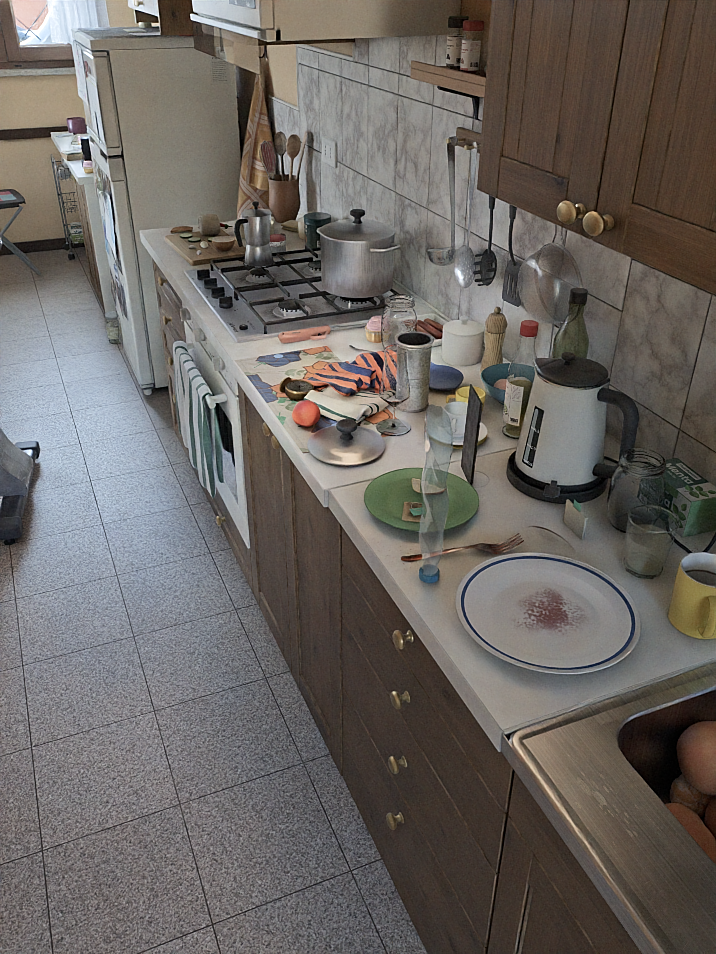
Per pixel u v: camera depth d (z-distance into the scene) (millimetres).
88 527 2959
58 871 1855
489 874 1236
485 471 1563
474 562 1329
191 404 2433
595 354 1669
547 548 1361
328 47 2611
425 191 2191
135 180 3357
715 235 902
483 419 1738
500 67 1203
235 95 3345
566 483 1459
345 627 1672
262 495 2140
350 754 1833
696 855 902
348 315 2229
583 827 928
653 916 845
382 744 1599
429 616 1221
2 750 2134
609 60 998
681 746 1087
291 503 1860
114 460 3351
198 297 2356
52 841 1917
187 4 3102
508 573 1281
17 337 4422
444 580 1291
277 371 1937
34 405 3758
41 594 2650
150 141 3308
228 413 2273
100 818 1966
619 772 992
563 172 1121
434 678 1281
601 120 1030
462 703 1200
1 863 1872
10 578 2719
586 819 938
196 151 3392
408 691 1402
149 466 3311
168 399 3810
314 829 1940
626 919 858
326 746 2141
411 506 1428
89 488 3175
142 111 3245
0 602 2618
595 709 1072
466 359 1950
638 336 1543
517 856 1132
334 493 1500
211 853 1889
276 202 2947
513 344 1942
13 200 5032
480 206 1956
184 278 2494
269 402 1803
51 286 5098
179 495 3134
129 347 3914
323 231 2194
